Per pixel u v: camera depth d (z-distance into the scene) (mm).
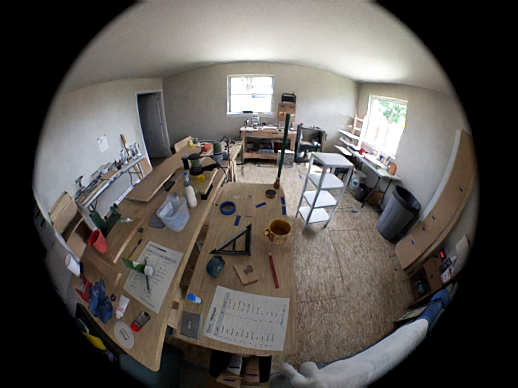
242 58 1962
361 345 383
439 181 603
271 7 393
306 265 1251
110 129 1377
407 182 1290
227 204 819
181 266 434
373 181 2233
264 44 1289
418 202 1001
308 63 1903
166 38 644
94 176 1152
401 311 452
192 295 323
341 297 901
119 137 1666
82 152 846
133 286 302
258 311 362
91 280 203
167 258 446
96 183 1073
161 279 367
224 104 2851
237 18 587
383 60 623
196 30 694
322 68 1997
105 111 1105
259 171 2868
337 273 1129
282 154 808
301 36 896
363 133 2360
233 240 610
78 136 671
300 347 565
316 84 2364
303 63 1968
